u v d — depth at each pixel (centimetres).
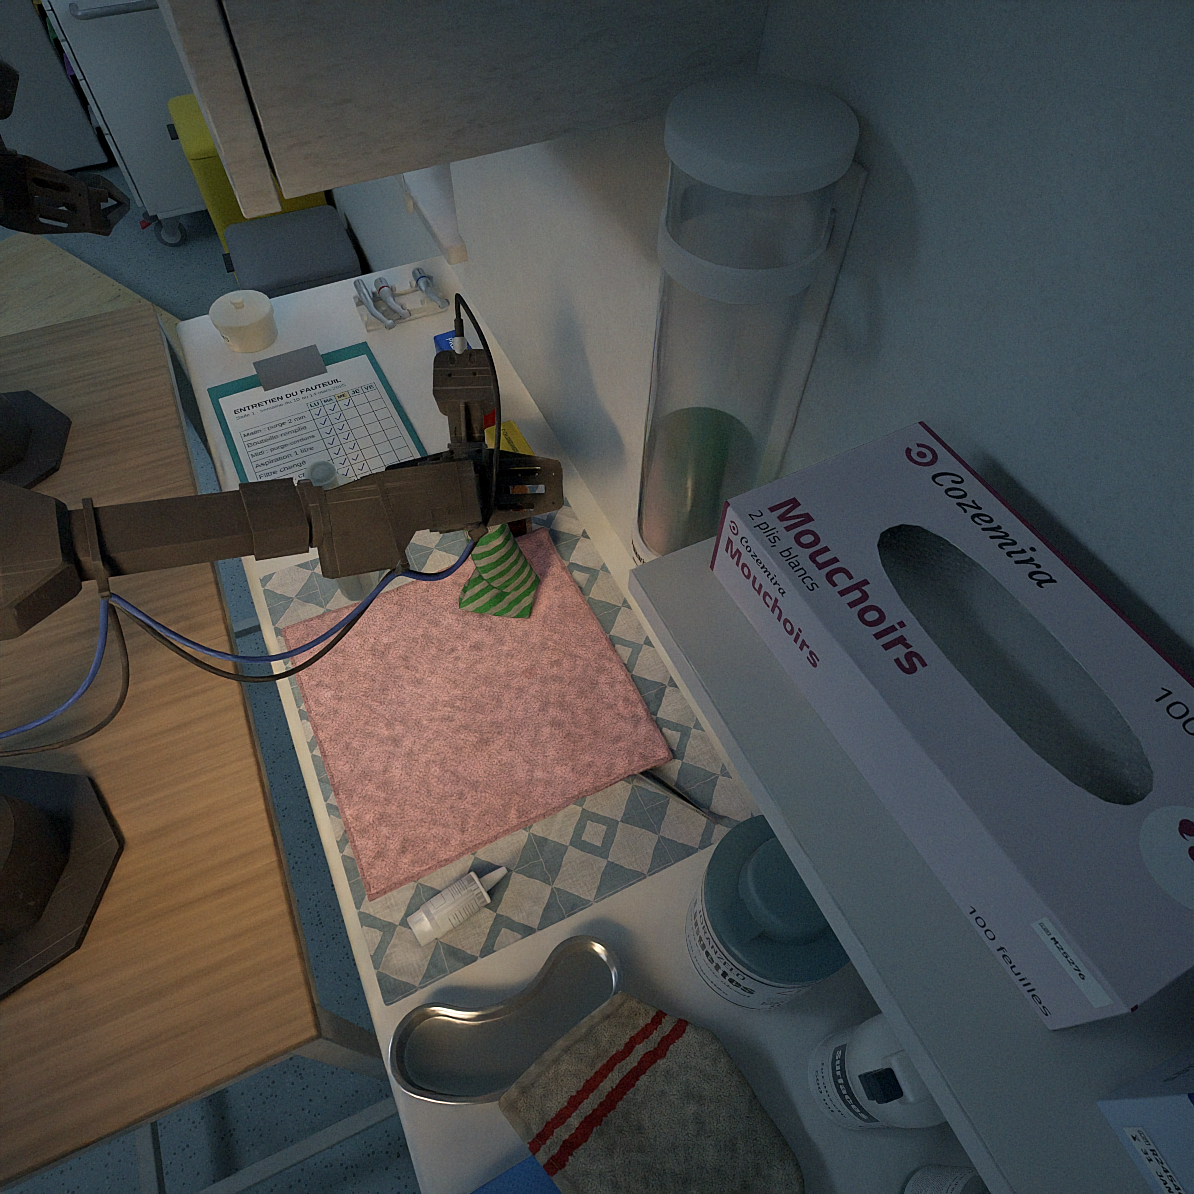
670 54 42.2
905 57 35.8
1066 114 30.1
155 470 98.8
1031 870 26.2
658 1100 63.8
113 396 106.1
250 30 33.7
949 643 33.7
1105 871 26.2
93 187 73.7
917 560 36.2
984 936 29.4
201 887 71.1
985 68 32.5
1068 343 33.4
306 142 37.9
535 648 88.9
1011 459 38.3
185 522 49.5
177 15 32.3
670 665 88.5
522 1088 62.7
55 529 46.2
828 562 33.2
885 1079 44.9
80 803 74.3
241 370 114.6
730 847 61.4
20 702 81.0
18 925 67.2
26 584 43.7
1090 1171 25.8
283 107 36.3
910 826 31.2
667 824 78.5
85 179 75.2
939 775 28.1
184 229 276.5
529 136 42.3
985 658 33.4
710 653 36.4
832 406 49.7
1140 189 28.7
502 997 69.8
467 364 64.5
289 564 95.5
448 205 121.1
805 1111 65.4
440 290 125.6
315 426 107.9
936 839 29.9
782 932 56.1
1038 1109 26.7
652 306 67.6
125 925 69.3
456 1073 66.3
